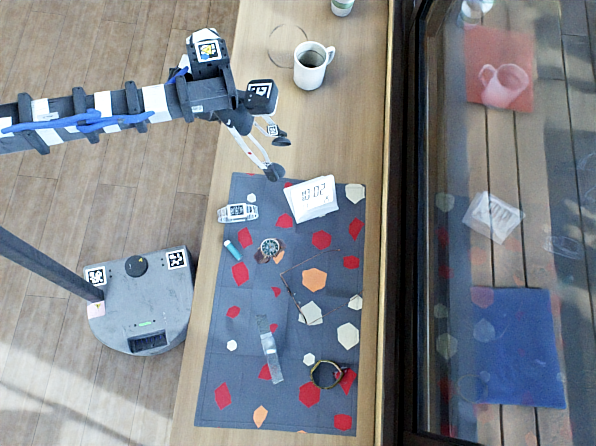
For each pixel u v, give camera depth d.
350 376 1.007
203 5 2.210
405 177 1.066
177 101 0.637
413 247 0.951
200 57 0.647
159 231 1.849
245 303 1.041
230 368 0.996
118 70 2.069
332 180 1.075
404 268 0.998
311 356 1.013
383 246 1.083
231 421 0.964
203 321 1.025
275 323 1.032
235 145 1.165
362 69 1.261
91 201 1.870
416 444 0.805
